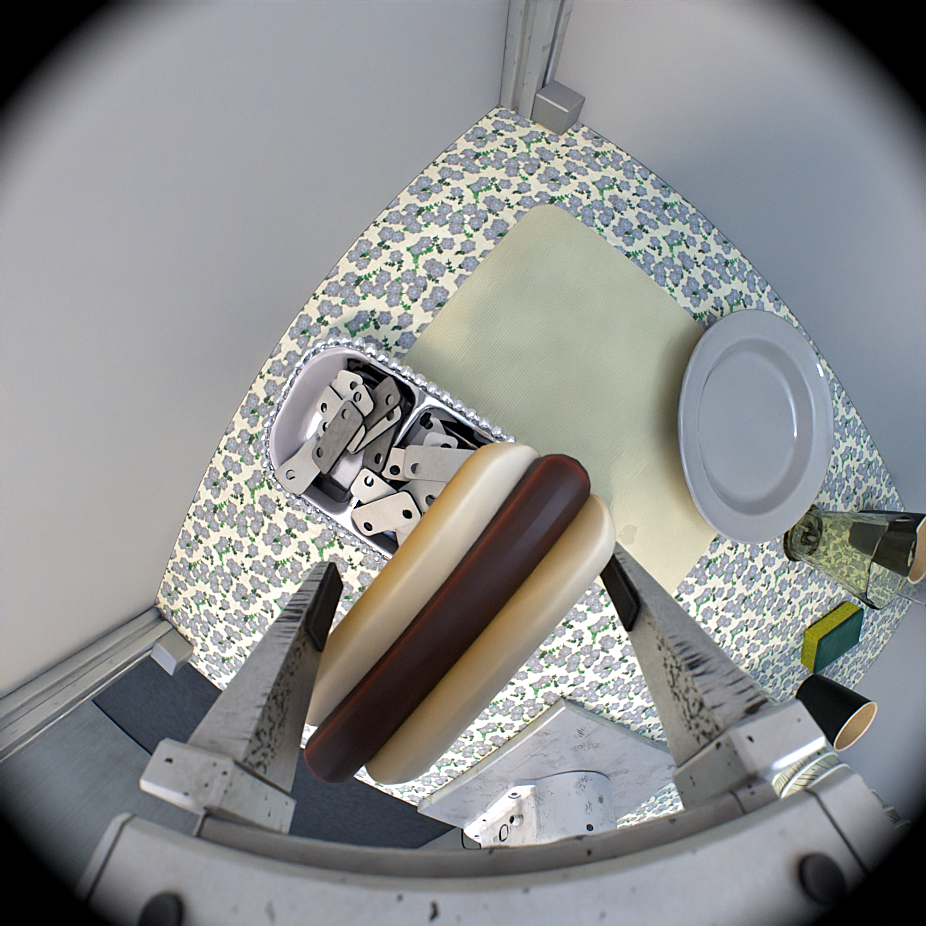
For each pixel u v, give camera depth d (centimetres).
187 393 21.2
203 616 31.6
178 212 11.5
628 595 9.6
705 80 14.0
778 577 30.0
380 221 27.0
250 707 6.1
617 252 26.5
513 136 25.6
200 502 30.1
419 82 16.4
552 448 28.6
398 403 23.9
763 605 30.4
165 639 29.8
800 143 13.1
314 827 142.1
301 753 132.7
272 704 6.6
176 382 19.4
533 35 15.8
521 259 26.9
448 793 31.9
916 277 12.9
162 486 24.0
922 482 23.6
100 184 7.4
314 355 24.6
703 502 25.4
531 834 25.2
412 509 24.3
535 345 27.7
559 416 28.3
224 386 25.0
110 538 19.9
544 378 28.0
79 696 17.6
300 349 28.4
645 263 26.9
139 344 14.6
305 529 30.1
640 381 27.8
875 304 17.4
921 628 27.1
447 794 31.9
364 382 25.8
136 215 9.7
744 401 26.8
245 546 30.5
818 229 17.3
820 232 17.3
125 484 19.3
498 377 28.0
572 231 26.4
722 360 26.2
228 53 7.4
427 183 26.5
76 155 5.9
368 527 27.4
